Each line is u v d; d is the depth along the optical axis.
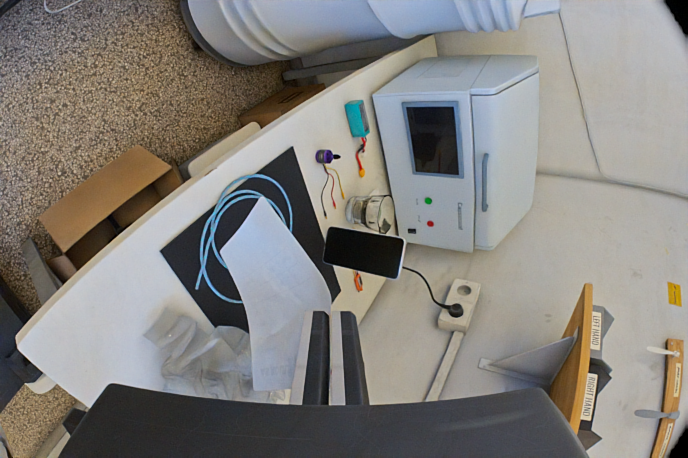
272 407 0.054
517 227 1.004
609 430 0.438
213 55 1.045
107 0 0.738
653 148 0.822
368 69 0.708
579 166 1.078
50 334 0.260
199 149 1.190
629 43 0.666
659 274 0.654
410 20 0.698
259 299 0.163
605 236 0.844
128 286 0.339
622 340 0.581
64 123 0.752
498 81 0.603
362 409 0.054
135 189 0.809
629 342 0.566
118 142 0.918
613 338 0.597
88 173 0.851
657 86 0.676
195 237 0.408
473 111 0.624
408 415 0.052
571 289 0.754
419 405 0.054
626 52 0.696
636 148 0.876
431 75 0.743
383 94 0.693
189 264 0.405
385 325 0.859
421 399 0.667
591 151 1.011
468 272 0.921
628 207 0.896
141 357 0.360
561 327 0.683
